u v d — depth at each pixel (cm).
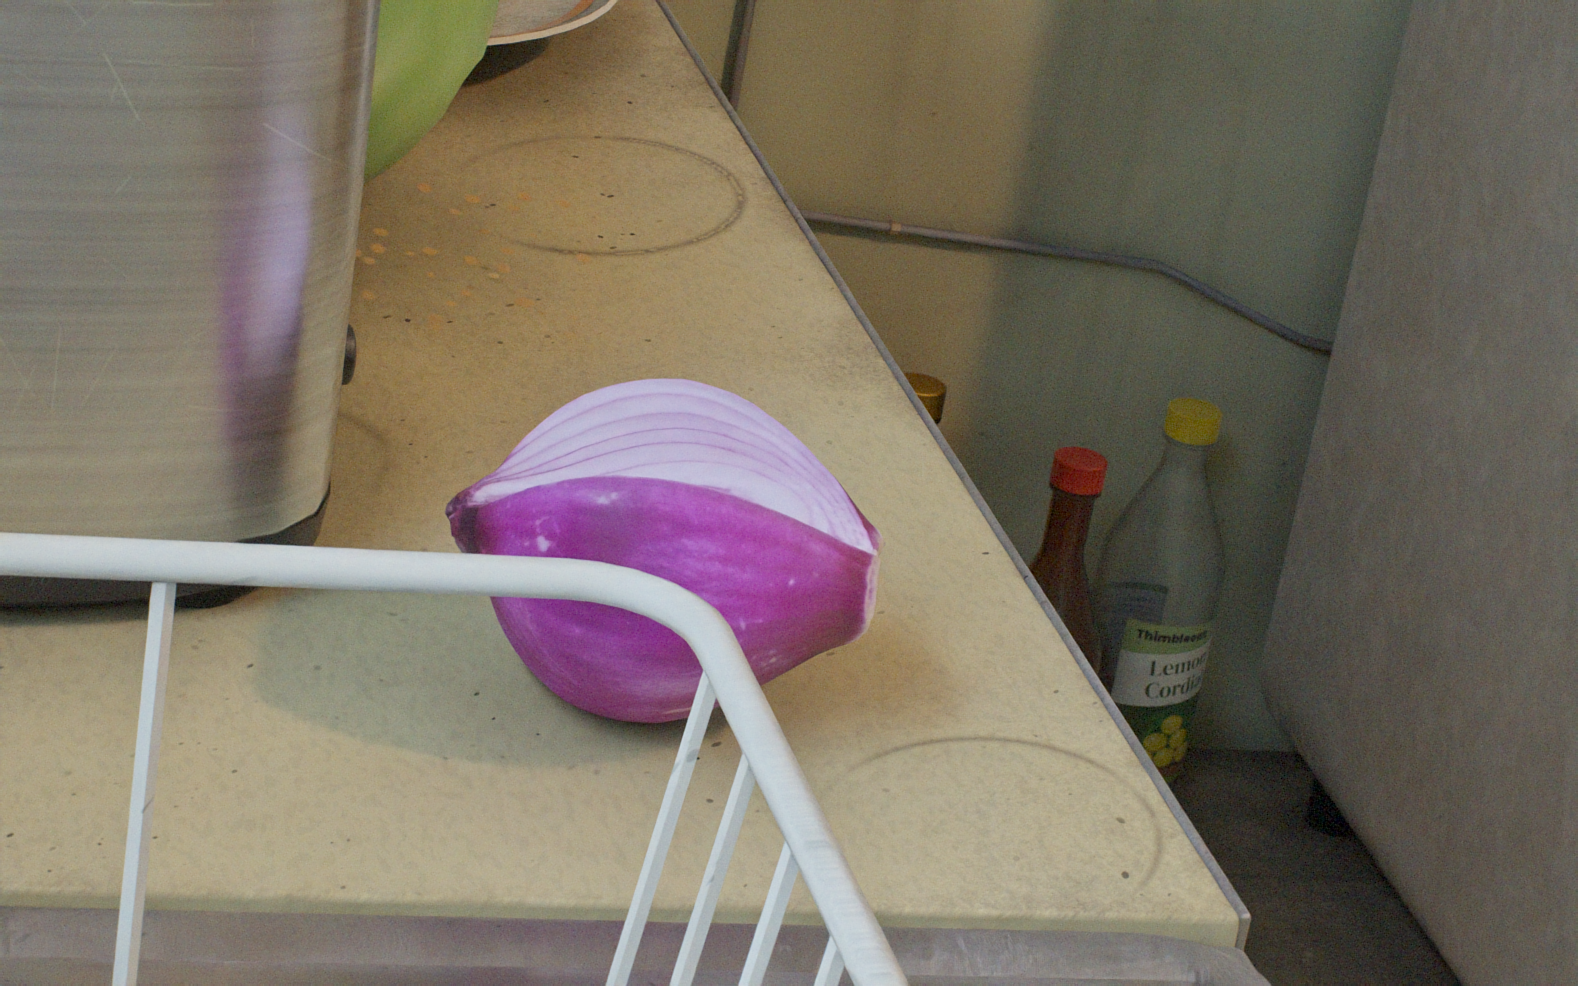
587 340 107.6
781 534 86.5
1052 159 280.6
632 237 114.3
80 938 79.0
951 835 87.7
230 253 87.5
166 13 84.8
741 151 121.5
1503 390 259.3
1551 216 254.4
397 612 92.7
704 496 85.7
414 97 106.7
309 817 84.2
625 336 108.2
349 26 87.6
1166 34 278.8
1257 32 280.2
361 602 92.8
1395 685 271.5
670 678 86.7
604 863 84.4
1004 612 97.5
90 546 71.8
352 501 97.2
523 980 80.4
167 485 88.9
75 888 80.5
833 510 89.0
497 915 82.7
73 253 86.0
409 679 90.0
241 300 88.1
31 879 80.5
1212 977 84.3
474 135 119.3
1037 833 88.4
